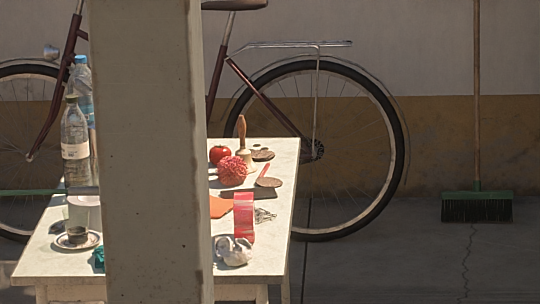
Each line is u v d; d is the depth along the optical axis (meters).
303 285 5.414
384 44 5.975
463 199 5.858
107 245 1.224
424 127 6.075
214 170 4.342
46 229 3.963
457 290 5.321
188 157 1.195
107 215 1.215
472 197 5.853
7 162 6.224
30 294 5.400
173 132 1.189
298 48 5.999
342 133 6.102
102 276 3.671
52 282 3.684
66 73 5.680
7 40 6.056
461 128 6.067
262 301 3.720
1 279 5.531
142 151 1.196
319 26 5.966
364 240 5.766
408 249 5.673
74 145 4.084
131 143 1.194
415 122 6.070
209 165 4.382
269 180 4.232
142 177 1.203
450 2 5.905
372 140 6.105
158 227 1.216
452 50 5.967
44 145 6.190
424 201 6.124
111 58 1.172
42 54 6.067
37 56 6.071
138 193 1.207
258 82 5.636
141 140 1.193
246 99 5.651
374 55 5.991
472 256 5.594
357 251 5.670
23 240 5.817
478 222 5.899
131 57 1.171
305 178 6.173
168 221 1.214
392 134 5.650
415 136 6.089
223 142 4.568
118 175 1.203
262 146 4.523
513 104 6.023
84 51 6.053
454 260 5.565
